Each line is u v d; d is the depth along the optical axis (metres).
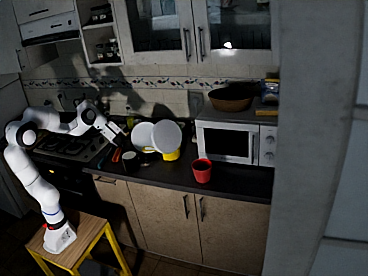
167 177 1.542
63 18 1.556
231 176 1.481
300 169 0.506
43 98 2.476
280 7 0.381
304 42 0.392
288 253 0.636
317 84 0.415
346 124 0.427
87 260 1.834
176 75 1.848
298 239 0.598
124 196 1.771
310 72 0.411
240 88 1.617
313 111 0.440
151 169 1.623
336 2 0.340
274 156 1.436
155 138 1.470
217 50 1.319
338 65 0.385
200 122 1.501
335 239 0.565
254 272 1.710
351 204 0.511
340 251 0.585
